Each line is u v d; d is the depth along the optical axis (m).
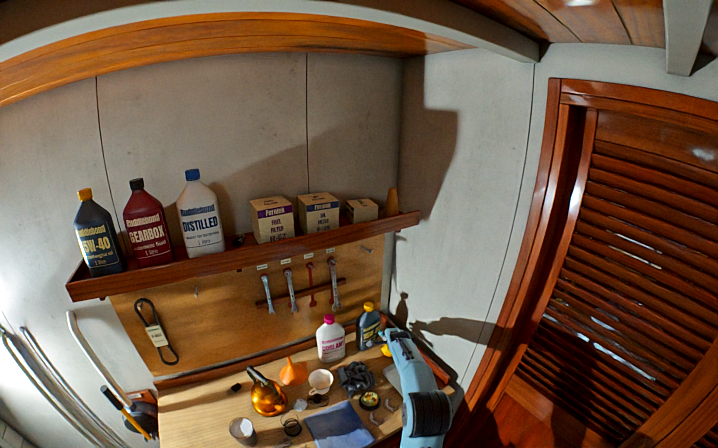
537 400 0.702
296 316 1.029
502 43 0.425
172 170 0.652
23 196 0.394
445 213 0.900
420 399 0.489
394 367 1.026
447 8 0.338
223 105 0.674
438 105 0.832
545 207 0.579
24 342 0.430
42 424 0.459
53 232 0.476
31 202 0.415
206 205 0.631
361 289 1.168
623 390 0.446
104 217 0.493
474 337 0.854
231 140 0.720
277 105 0.757
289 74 0.742
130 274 0.505
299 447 0.684
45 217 0.453
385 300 1.302
